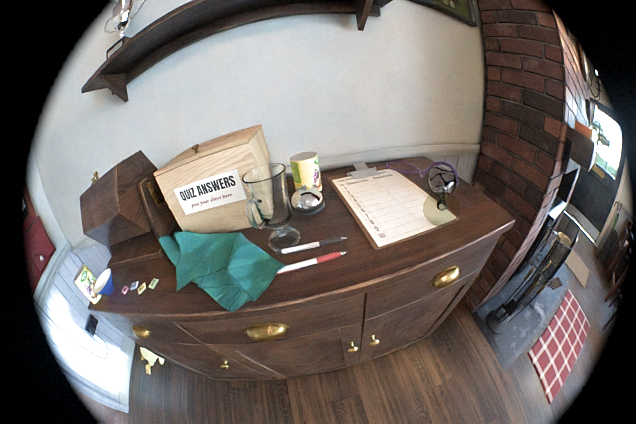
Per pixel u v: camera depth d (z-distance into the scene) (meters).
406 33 0.408
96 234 0.262
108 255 0.582
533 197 0.459
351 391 0.721
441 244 0.321
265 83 0.453
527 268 1.001
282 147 0.583
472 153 0.739
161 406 0.460
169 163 0.328
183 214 0.374
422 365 0.763
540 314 0.655
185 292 0.287
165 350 0.411
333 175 0.605
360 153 0.639
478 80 0.526
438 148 0.679
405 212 0.407
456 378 0.633
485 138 0.652
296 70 0.451
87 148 0.288
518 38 0.206
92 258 0.541
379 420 0.559
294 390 0.744
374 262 0.314
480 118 0.643
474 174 0.835
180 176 0.324
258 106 0.489
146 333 0.293
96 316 0.501
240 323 0.320
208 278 0.307
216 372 0.598
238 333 0.346
